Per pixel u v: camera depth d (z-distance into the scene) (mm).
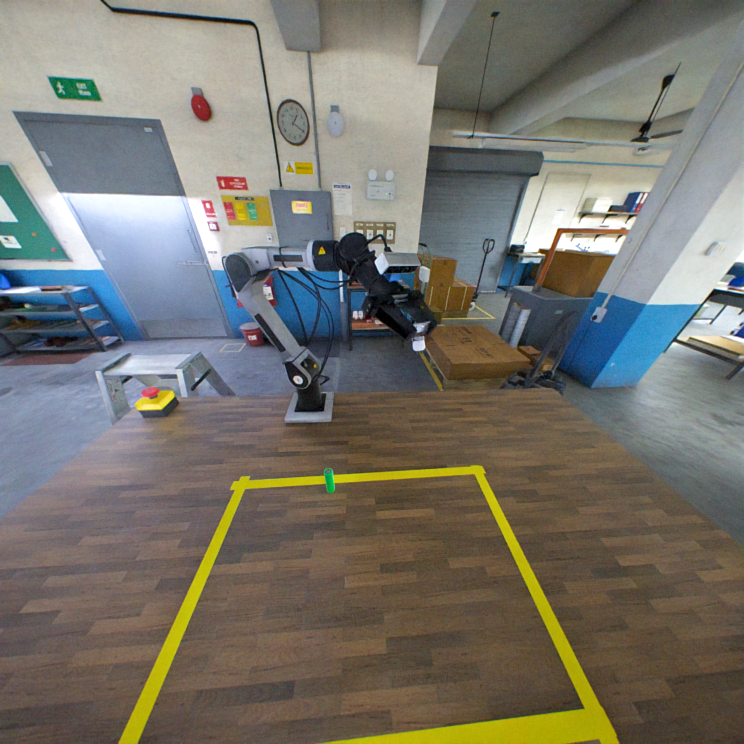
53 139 2173
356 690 307
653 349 2317
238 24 1920
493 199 4900
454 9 1568
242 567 414
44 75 1970
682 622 366
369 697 303
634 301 2110
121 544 439
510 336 2934
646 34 2047
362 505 508
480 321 4217
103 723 284
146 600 376
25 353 2940
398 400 810
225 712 292
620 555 439
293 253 490
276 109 2201
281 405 777
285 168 2434
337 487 541
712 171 1636
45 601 372
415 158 2489
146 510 491
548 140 2812
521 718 292
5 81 1968
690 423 2102
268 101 2154
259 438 658
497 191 4833
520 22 2325
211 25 1911
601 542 457
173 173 2377
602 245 5652
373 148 2414
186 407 760
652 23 2005
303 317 3330
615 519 493
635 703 303
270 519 481
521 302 2986
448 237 5202
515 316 2892
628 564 428
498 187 4803
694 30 1772
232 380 2531
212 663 324
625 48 2200
